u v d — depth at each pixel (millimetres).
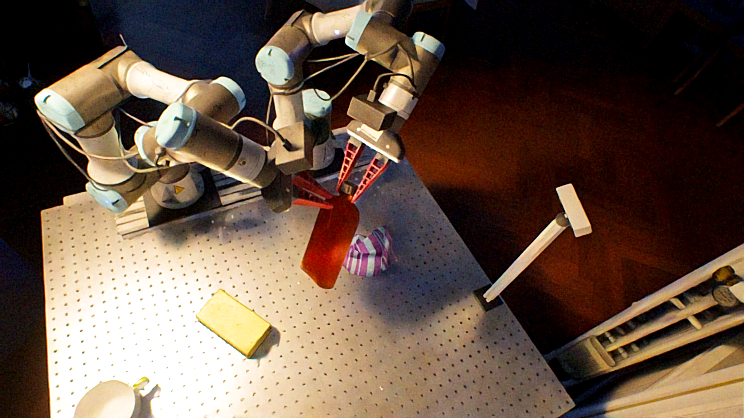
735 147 2683
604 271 1984
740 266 922
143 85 672
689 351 1356
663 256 2080
